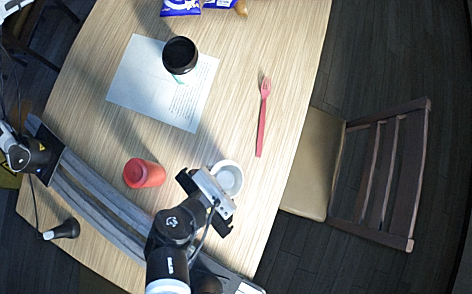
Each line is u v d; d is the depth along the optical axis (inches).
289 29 25.68
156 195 22.84
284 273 50.41
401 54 59.22
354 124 35.00
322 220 34.52
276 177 23.51
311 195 34.80
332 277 50.55
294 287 50.03
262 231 22.80
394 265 51.23
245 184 23.32
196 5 24.13
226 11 25.66
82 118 23.49
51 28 56.02
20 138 16.85
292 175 35.07
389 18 60.80
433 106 57.75
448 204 53.95
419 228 52.72
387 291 50.26
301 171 35.20
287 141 24.01
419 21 61.83
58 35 55.76
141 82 24.20
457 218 53.50
